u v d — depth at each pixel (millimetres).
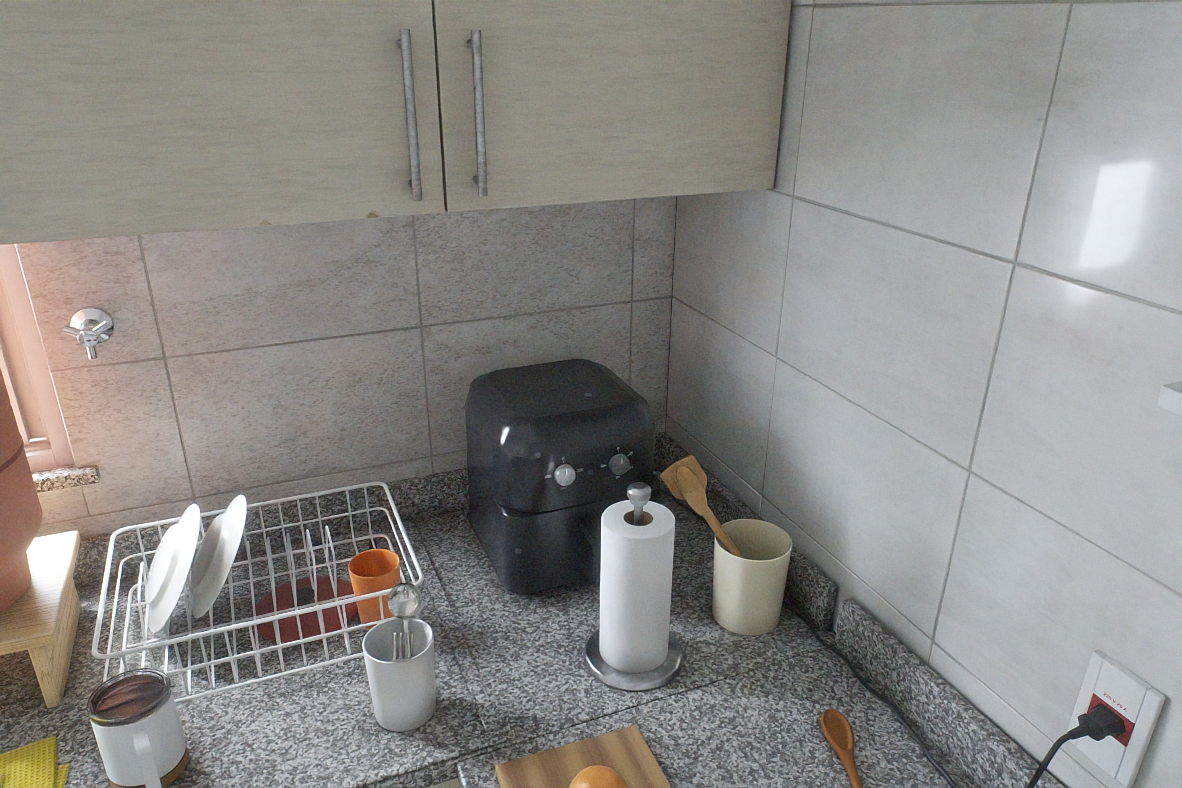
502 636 1283
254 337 1365
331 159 1011
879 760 1074
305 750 1080
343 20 960
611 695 1173
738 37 1154
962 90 935
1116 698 860
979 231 942
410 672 1068
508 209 1449
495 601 1361
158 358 1322
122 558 1391
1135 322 793
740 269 1403
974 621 1039
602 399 1328
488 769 1055
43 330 1243
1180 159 733
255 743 1090
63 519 1357
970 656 1054
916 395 1071
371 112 1008
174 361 1331
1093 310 830
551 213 1482
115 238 1234
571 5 1052
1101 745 885
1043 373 894
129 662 1224
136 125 921
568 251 1522
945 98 958
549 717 1135
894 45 1016
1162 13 728
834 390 1223
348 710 1143
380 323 1437
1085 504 871
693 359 1602
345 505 1511
